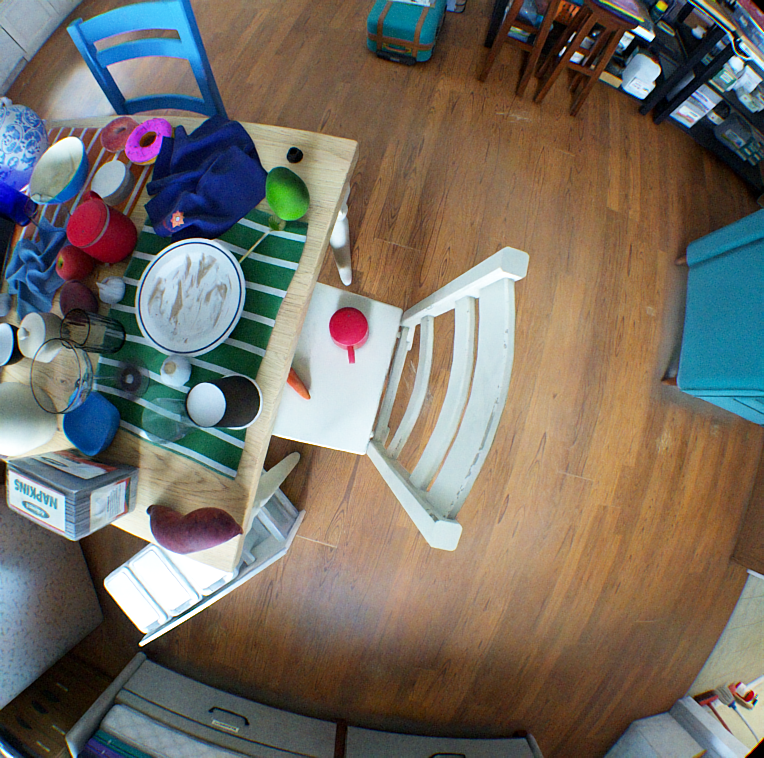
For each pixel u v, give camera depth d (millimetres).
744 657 1241
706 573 1277
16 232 556
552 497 1294
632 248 1333
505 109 1355
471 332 512
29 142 462
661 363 1314
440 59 1365
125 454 544
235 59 1365
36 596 901
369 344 857
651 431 1304
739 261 896
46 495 377
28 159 483
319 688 1260
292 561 1284
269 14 1379
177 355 516
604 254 1331
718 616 1264
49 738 636
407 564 1284
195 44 530
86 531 408
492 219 1334
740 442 1302
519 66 1367
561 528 1289
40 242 554
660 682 1250
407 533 1289
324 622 1274
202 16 1382
